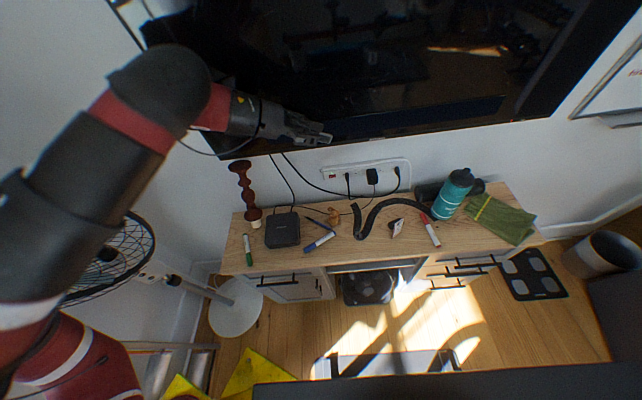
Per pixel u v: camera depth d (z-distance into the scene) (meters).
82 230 0.224
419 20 0.416
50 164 0.210
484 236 0.773
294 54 0.451
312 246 0.812
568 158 0.867
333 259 0.792
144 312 1.128
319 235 0.853
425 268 0.947
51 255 0.214
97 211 0.230
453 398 0.406
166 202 0.954
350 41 0.438
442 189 0.750
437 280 1.131
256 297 1.483
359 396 0.423
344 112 0.567
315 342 1.317
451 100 0.556
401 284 1.266
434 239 0.772
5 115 0.596
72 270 0.235
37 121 0.615
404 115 0.579
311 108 0.552
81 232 0.224
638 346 1.007
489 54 0.472
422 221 0.835
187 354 1.348
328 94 0.525
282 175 0.780
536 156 0.847
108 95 0.231
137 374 1.055
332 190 0.951
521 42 0.457
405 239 0.802
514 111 0.593
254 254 0.840
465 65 0.488
